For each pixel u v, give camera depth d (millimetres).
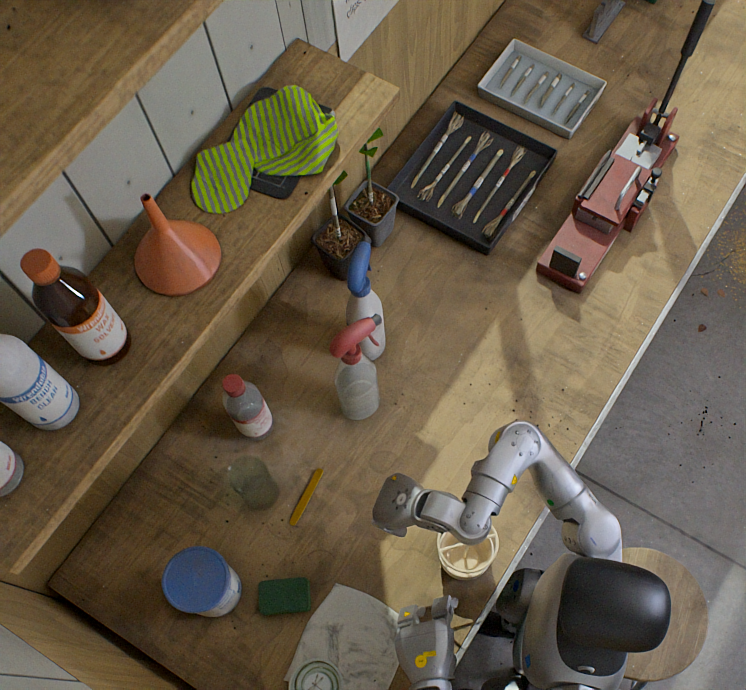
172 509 1352
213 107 1049
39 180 617
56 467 911
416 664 998
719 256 2515
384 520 1074
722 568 2184
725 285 2480
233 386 1221
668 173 1577
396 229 1537
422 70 1557
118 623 1289
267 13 1044
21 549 879
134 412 933
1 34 654
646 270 1503
